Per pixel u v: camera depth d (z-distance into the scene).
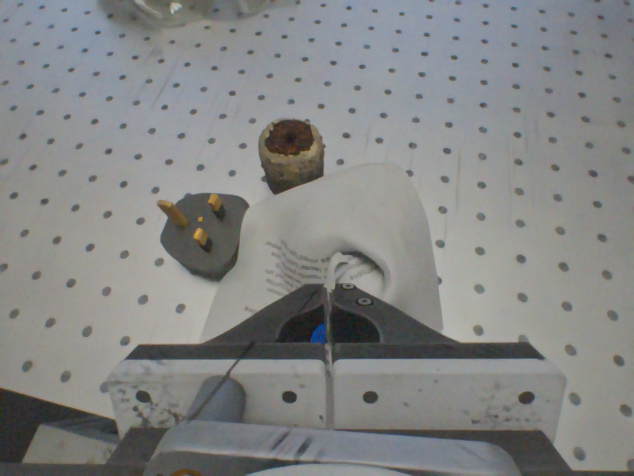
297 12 0.312
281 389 0.063
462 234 0.214
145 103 0.270
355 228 0.144
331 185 0.182
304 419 0.064
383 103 0.262
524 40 0.287
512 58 0.278
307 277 0.167
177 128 0.258
